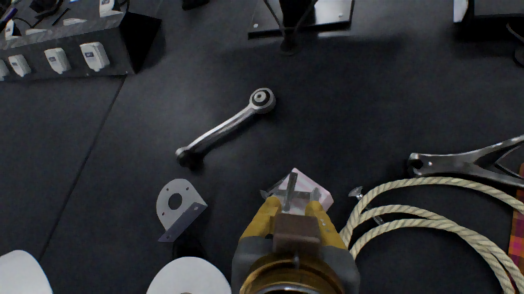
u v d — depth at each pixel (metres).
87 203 0.615
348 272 0.159
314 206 0.277
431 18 0.447
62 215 0.635
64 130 0.783
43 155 0.777
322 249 0.181
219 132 0.512
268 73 0.545
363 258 0.352
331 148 0.429
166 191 0.531
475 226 0.318
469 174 0.327
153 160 0.582
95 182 0.633
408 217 0.350
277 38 0.574
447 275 0.311
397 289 0.325
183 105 0.611
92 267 0.534
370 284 0.338
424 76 0.414
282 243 0.160
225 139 0.523
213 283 0.403
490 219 0.315
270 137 0.483
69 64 0.856
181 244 0.471
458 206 0.333
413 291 0.318
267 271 0.152
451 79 0.395
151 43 0.774
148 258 0.488
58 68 0.852
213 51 0.644
